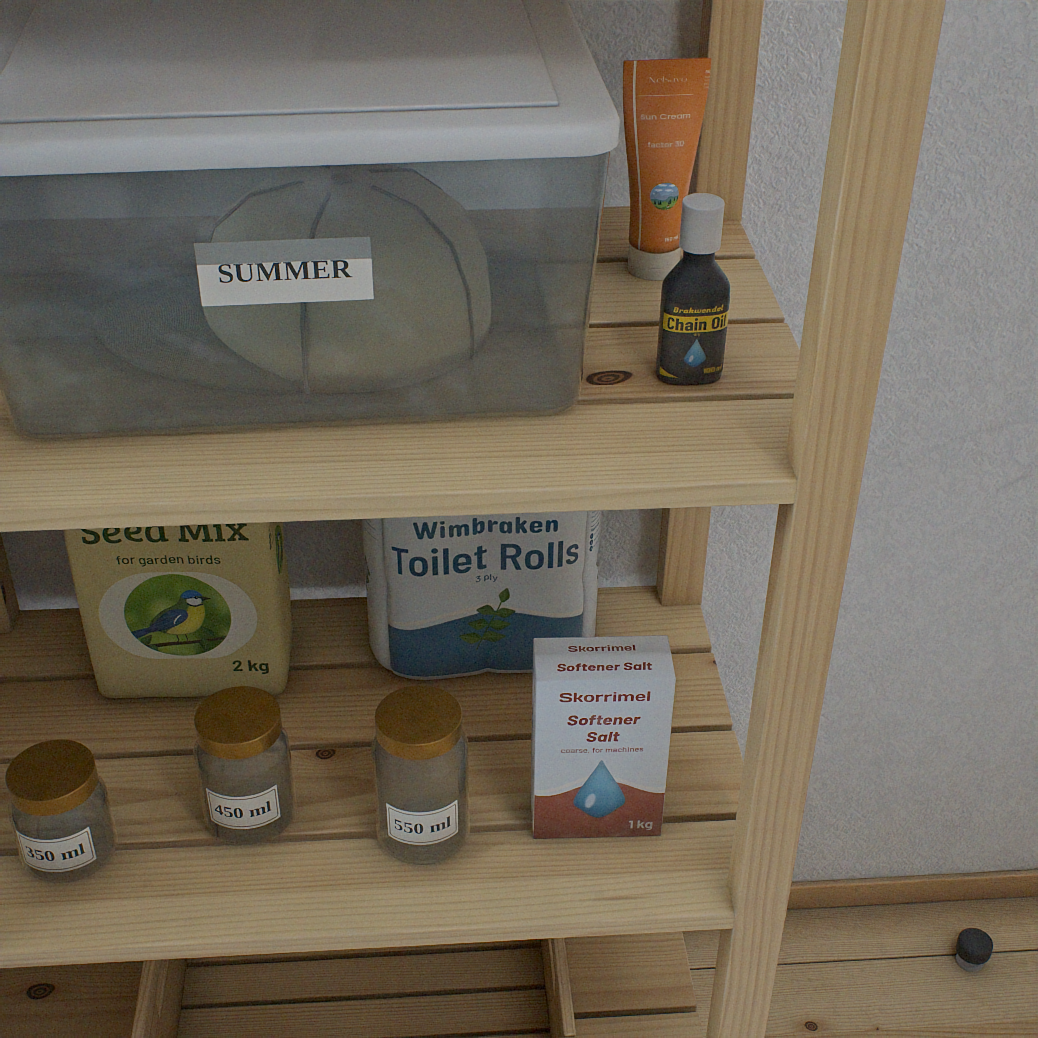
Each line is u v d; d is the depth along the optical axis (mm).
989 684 1596
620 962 1572
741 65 1118
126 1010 1518
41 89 846
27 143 791
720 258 1142
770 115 1200
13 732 1278
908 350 1341
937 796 1695
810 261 1281
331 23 948
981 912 1781
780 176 1232
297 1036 1486
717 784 1235
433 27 943
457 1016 1507
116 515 868
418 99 838
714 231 917
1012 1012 1667
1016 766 1675
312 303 928
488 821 1199
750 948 1148
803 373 866
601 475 892
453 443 919
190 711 1301
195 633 1263
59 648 1367
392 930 1110
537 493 881
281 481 884
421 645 1303
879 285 813
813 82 1186
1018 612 1538
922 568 1493
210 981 1539
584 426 937
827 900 1775
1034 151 1236
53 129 805
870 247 799
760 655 1006
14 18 961
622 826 1179
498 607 1290
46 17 953
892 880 1766
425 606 1278
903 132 762
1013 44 1180
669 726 1116
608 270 1116
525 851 1174
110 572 1221
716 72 1119
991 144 1229
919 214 1262
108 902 1129
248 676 1294
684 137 1052
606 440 924
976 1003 1676
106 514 867
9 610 1378
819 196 1245
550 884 1147
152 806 1209
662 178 1059
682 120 1047
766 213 1251
